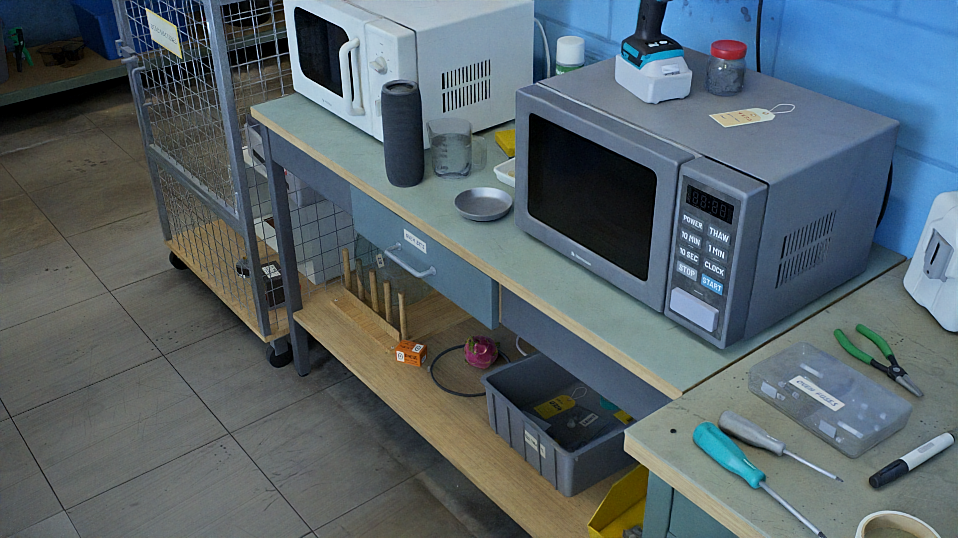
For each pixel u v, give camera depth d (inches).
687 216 52.66
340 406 97.30
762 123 55.81
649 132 55.18
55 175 141.21
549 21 83.46
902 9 57.98
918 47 57.98
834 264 58.11
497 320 65.86
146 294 114.79
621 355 55.37
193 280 117.19
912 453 44.77
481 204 69.36
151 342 106.76
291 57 85.22
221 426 95.04
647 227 57.35
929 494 43.55
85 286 116.37
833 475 43.84
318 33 82.34
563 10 81.55
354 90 78.22
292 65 85.60
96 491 87.92
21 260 121.57
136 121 157.12
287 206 90.88
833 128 55.10
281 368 102.59
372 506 85.93
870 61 60.77
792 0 63.69
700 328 55.01
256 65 177.35
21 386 100.67
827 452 45.89
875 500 43.29
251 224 92.79
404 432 93.94
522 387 82.73
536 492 75.74
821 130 54.90
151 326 109.32
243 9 172.82
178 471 89.93
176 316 110.89
